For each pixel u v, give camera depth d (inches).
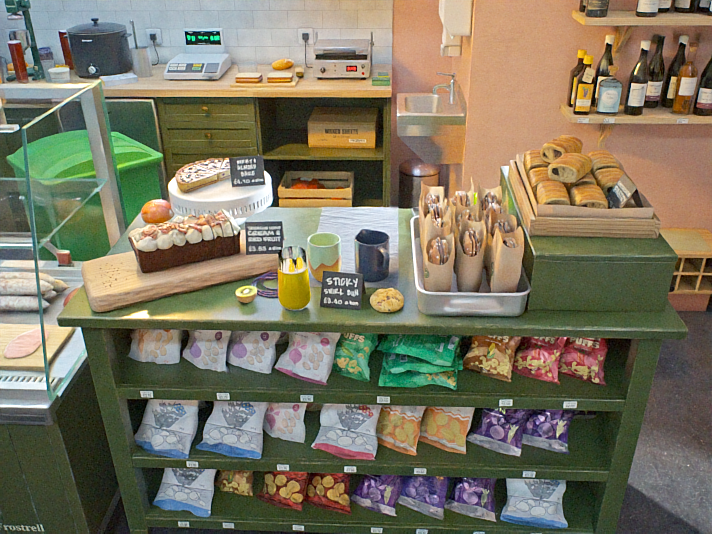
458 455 73.20
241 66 157.40
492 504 77.23
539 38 116.36
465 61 128.06
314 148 152.65
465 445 73.37
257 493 80.93
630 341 68.45
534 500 76.06
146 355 72.46
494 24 115.66
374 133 150.49
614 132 123.45
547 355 68.69
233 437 73.47
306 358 69.68
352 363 70.08
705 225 131.19
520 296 61.32
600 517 74.03
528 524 76.20
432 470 72.06
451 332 61.91
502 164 127.43
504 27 115.80
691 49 109.39
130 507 77.10
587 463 71.97
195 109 143.42
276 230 70.67
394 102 162.45
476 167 127.98
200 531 85.85
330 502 78.31
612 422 73.54
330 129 150.90
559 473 71.33
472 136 125.16
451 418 73.64
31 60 161.77
